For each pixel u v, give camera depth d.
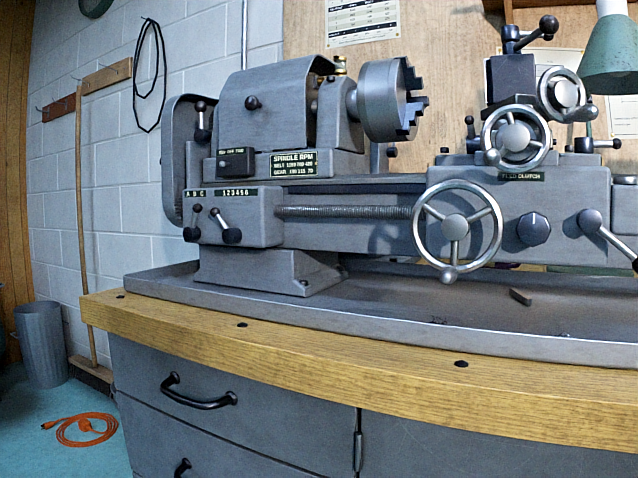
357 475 0.425
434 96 0.907
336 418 0.418
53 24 1.824
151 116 1.428
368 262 0.773
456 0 0.848
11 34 1.857
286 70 0.588
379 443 0.395
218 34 1.233
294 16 1.068
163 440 0.586
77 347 1.918
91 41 1.621
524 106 0.346
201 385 0.520
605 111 0.720
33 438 1.323
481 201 0.406
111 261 1.647
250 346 0.422
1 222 1.948
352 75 1.003
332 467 0.428
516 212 0.389
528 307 0.506
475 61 0.849
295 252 0.599
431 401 0.328
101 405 1.654
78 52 1.690
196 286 0.671
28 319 1.677
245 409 0.484
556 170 0.364
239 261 0.644
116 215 1.595
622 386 0.272
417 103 0.542
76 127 1.575
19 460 1.175
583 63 0.433
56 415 1.519
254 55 1.170
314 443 0.437
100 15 1.567
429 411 0.329
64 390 1.756
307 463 0.445
